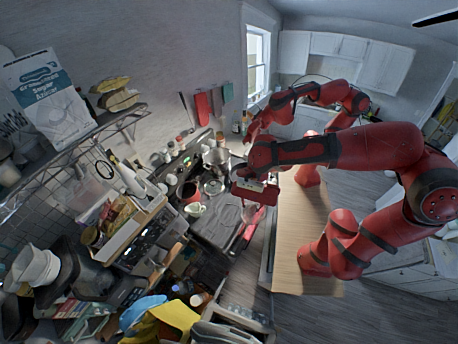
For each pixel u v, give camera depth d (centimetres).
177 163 94.0
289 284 53.0
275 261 61.8
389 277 75.9
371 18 108.4
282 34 180.3
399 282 72.2
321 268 49.8
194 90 92.6
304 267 55.3
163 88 71.3
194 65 83.1
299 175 93.9
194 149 105.3
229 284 119.5
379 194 176.3
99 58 37.9
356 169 25.0
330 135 24.5
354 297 92.3
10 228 21.2
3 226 18.9
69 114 22.9
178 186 92.7
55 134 21.0
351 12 111.5
